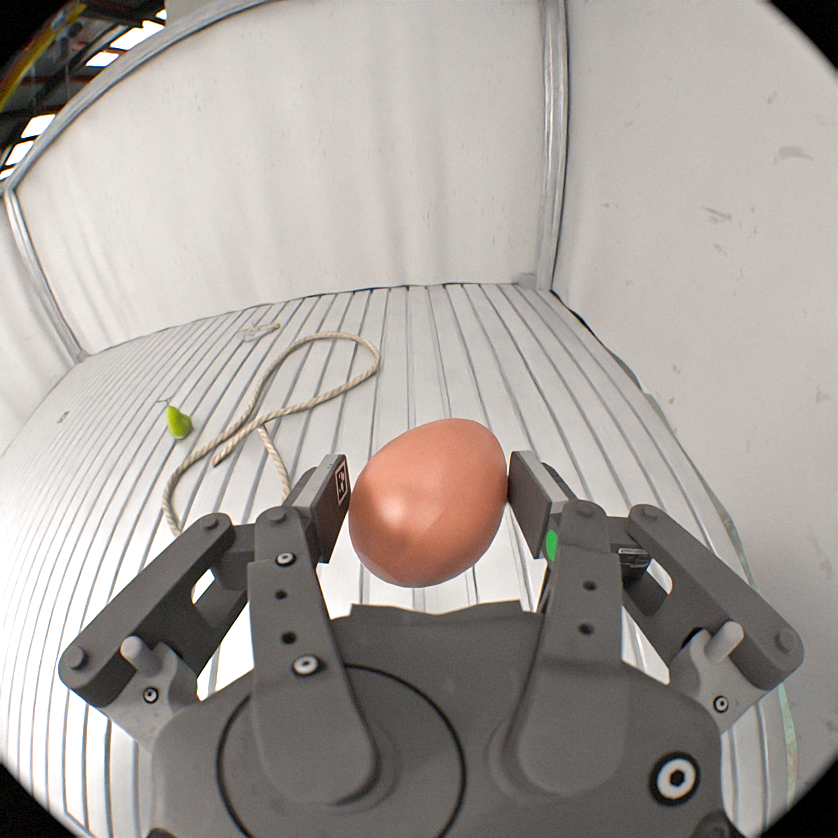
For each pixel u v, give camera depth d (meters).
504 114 0.428
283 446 0.358
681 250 0.270
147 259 0.575
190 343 0.624
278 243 0.628
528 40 0.279
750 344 0.187
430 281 0.729
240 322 0.671
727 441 0.234
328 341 0.545
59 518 0.246
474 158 0.512
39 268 0.426
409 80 0.373
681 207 0.241
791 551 0.122
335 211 0.591
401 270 0.717
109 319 0.674
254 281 0.700
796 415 0.137
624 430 0.346
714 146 0.141
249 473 0.328
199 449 0.359
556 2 0.169
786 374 0.145
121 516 0.269
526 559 0.243
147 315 0.701
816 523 0.098
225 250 0.614
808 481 0.119
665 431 0.337
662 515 0.059
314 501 0.077
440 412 0.389
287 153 0.476
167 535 0.259
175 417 0.355
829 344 0.089
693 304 0.275
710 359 0.255
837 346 0.080
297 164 0.500
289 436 0.370
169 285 0.644
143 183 0.419
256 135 0.424
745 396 0.203
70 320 0.629
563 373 0.439
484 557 0.249
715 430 0.253
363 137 0.471
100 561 0.217
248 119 0.389
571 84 0.326
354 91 0.388
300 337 0.568
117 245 0.513
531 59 0.316
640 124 0.229
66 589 0.171
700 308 0.263
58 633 0.124
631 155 0.281
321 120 0.428
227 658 0.174
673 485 0.275
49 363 0.579
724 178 0.153
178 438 0.368
